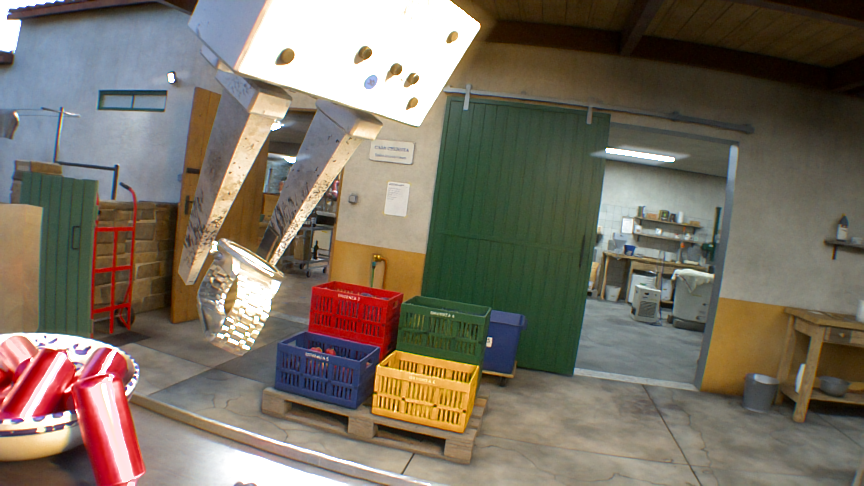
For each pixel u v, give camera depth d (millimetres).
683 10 3175
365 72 216
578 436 2871
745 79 3806
